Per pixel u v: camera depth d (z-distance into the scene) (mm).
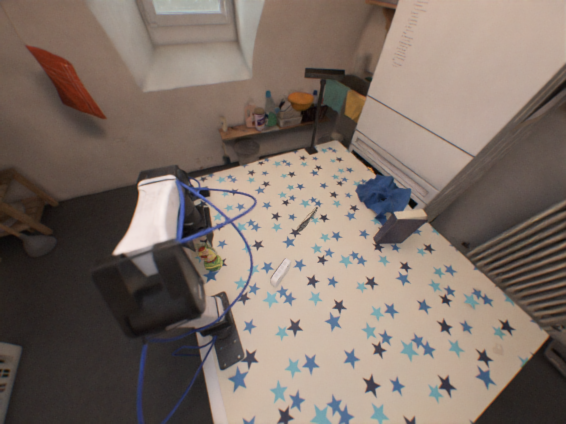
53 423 1020
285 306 619
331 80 1807
